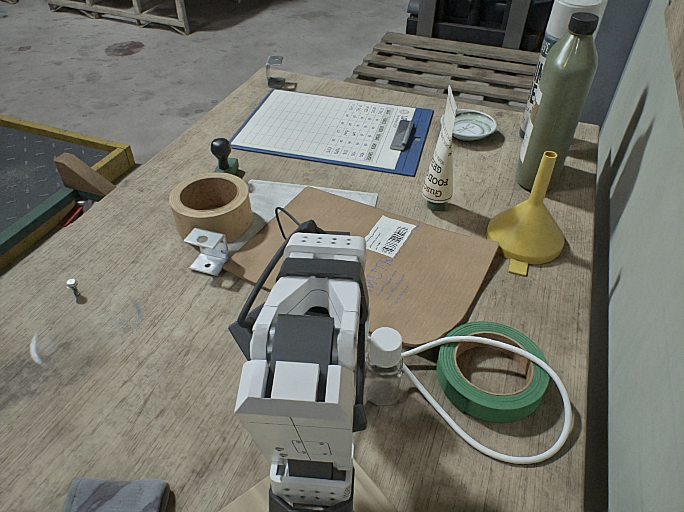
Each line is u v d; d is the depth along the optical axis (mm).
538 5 3352
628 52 1922
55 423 521
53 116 2819
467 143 927
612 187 881
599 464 567
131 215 762
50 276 669
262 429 266
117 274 674
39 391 547
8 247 1833
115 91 3050
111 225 745
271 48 3565
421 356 586
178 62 3366
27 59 3341
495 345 564
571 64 697
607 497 517
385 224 749
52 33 3666
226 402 540
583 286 671
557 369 577
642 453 457
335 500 364
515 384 562
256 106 1016
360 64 3398
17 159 2372
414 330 604
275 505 364
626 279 647
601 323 713
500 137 944
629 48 1913
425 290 655
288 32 3786
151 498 450
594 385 667
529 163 797
